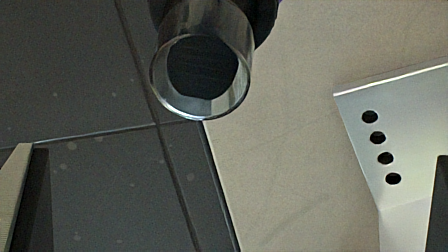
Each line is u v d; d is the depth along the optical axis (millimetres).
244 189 392
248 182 390
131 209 1553
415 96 361
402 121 366
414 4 350
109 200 1547
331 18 354
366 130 369
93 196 1546
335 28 356
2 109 1482
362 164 376
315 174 386
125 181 1528
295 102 372
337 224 397
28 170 146
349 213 394
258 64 365
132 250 1591
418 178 377
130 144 1496
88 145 1502
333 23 355
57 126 1489
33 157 148
